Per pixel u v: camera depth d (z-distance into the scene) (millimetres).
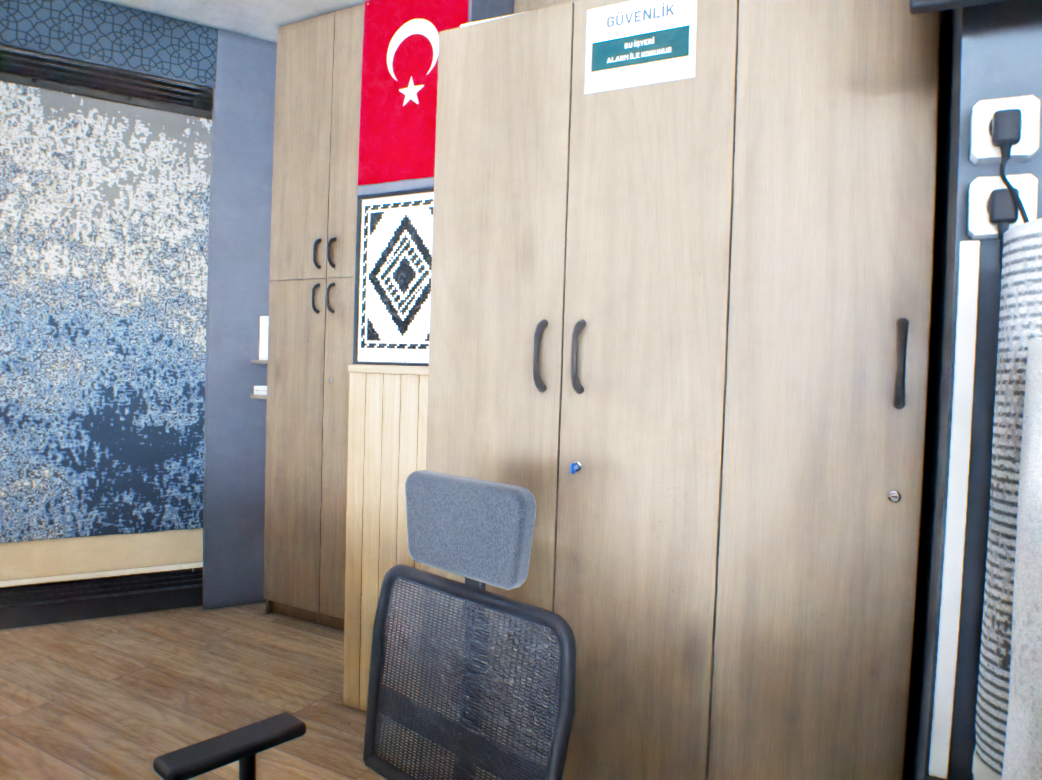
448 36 1778
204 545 3726
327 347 3458
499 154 1715
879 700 1347
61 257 3585
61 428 3619
